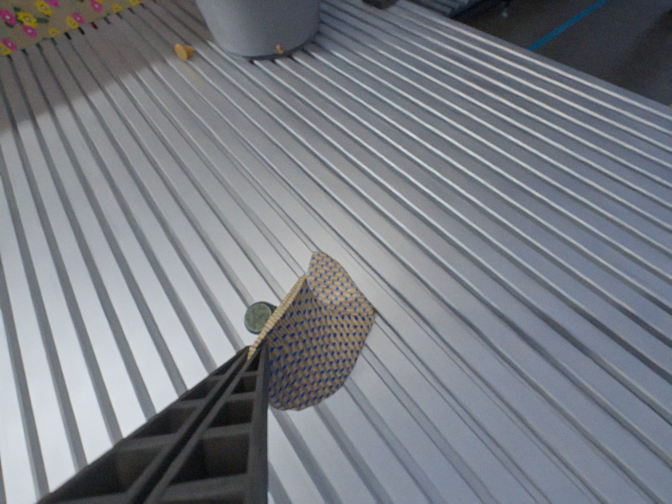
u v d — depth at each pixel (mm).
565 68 341
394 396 185
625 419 172
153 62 414
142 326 220
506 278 219
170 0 533
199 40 437
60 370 214
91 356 217
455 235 240
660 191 248
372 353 206
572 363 187
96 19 497
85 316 227
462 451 169
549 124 298
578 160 276
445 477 163
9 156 331
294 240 248
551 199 251
